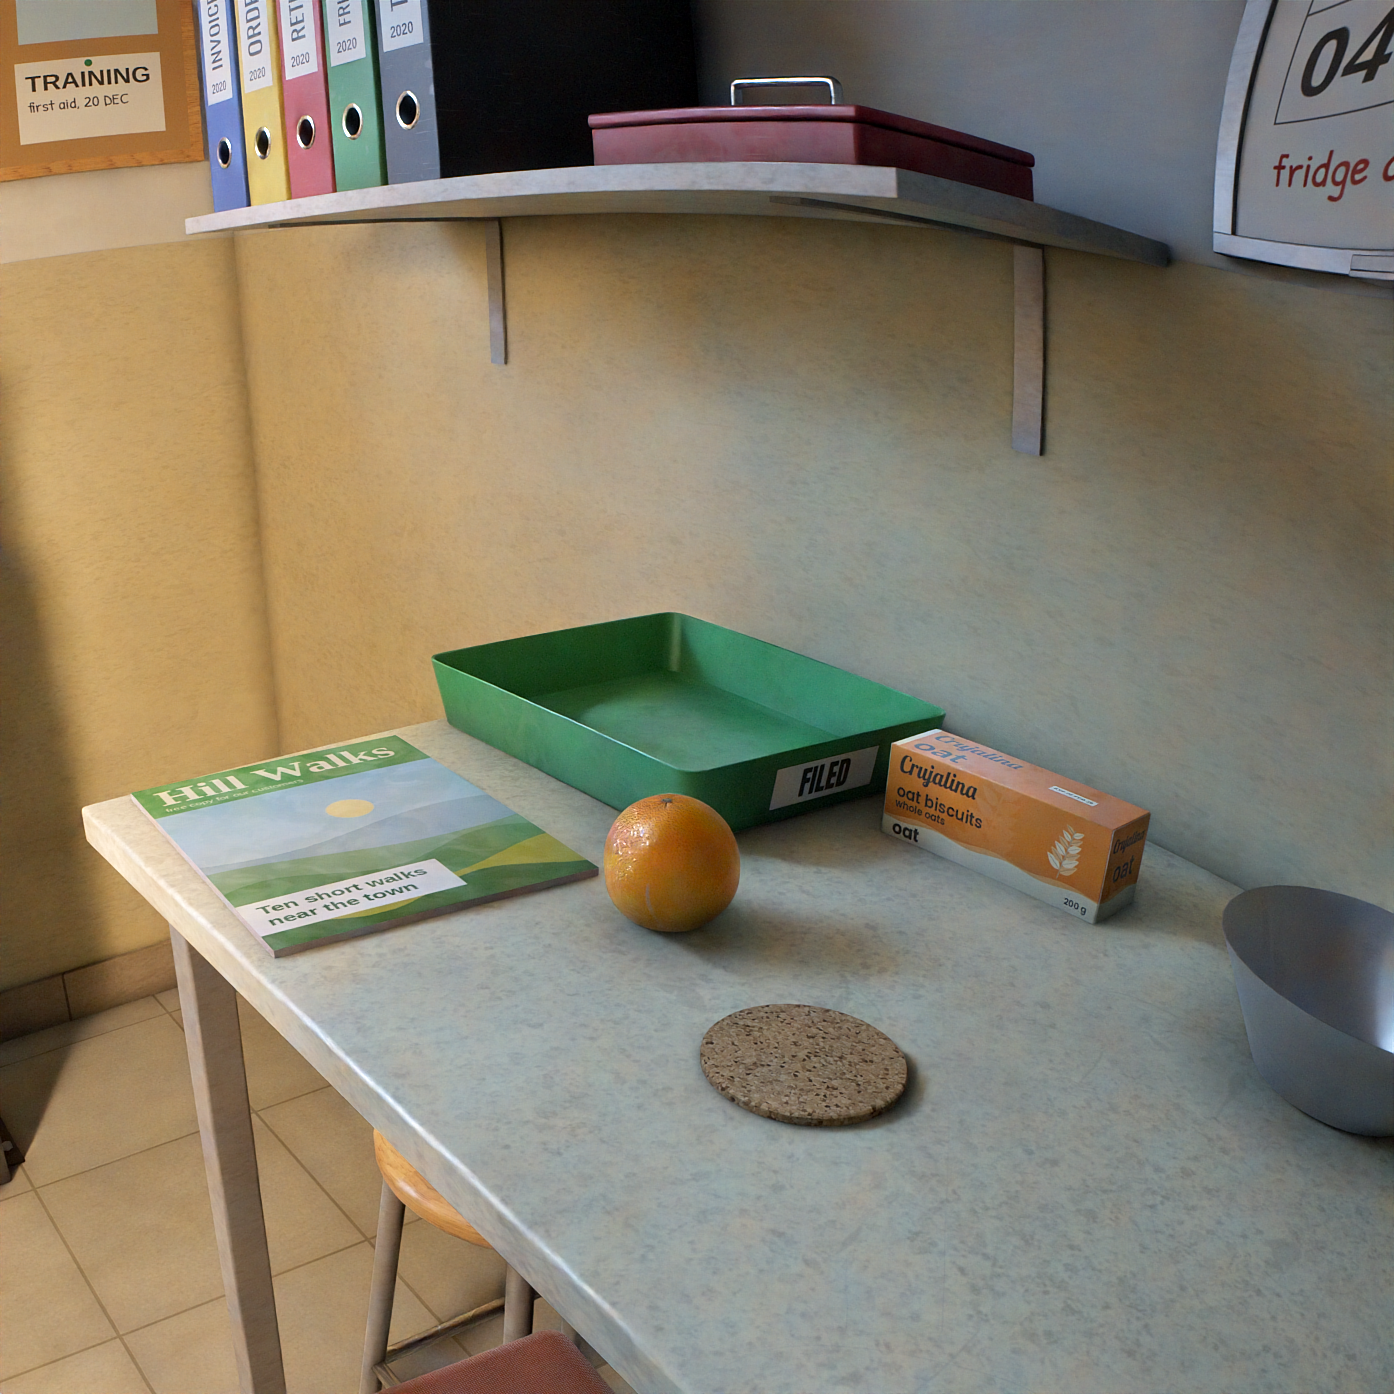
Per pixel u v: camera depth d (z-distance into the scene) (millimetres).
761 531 1062
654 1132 600
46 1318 1620
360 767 967
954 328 799
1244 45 492
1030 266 709
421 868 822
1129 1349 468
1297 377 573
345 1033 683
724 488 1080
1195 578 718
